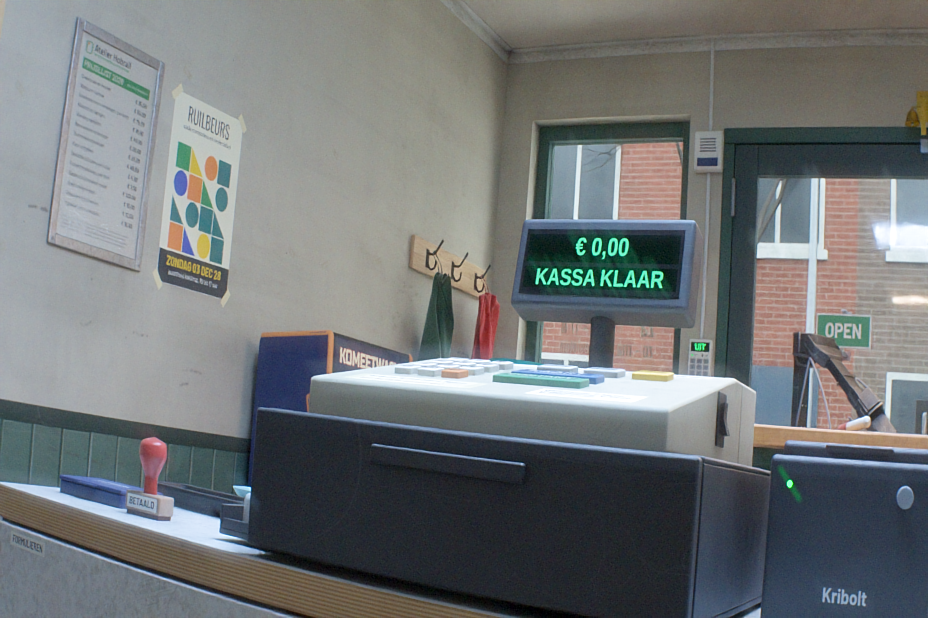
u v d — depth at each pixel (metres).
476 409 0.799
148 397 2.586
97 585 0.940
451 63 4.037
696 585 0.681
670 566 0.673
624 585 0.688
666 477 0.683
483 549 0.745
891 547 0.714
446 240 4.032
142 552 0.919
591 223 1.079
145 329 2.573
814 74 3.802
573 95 4.319
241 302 2.927
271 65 3.021
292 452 0.843
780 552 0.757
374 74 3.537
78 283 2.357
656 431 0.724
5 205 2.143
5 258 2.148
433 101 3.914
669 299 1.009
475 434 0.762
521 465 0.730
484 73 4.299
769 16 3.750
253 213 2.967
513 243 4.373
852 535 0.731
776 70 3.883
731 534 0.777
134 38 2.500
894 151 3.610
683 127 4.138
